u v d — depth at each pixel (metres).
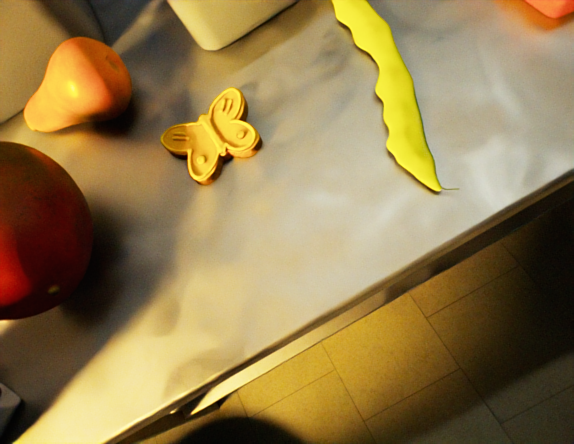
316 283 0.241
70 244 0.239
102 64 0.292
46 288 0.231
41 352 0.279
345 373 1.039
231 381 0.900
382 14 0.299
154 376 0.249
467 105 0.254
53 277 0.231
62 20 0.329
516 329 0.965
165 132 0.304
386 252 0.236
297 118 0.288
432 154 0.249
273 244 0.258
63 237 0.235
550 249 1.006
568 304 0.953
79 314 0.281
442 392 0.963
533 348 0.942
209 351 0.245
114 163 0.323
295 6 0.328
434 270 0.861
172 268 0.273
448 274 1.053
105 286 0.283
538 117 0.238
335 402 1.021
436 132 0.253
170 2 0.376
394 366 1.012
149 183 0.305
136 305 0.271
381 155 0.259
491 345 0.968
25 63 0.341
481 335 0.982
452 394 0.955
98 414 0.251
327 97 0.287
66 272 0.238
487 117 0.247
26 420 0.264
